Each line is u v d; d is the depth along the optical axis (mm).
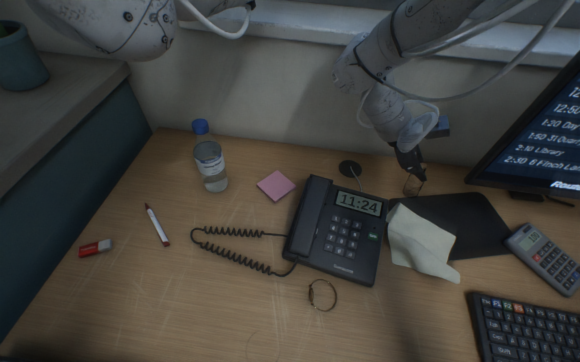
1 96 548
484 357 459
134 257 558
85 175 614
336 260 541
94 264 545
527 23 588
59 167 546
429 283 549
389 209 661
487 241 613
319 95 661
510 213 672
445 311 515
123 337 465
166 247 575
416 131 480
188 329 478
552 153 460
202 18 228
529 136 441
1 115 509
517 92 583
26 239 500
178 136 803
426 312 513
